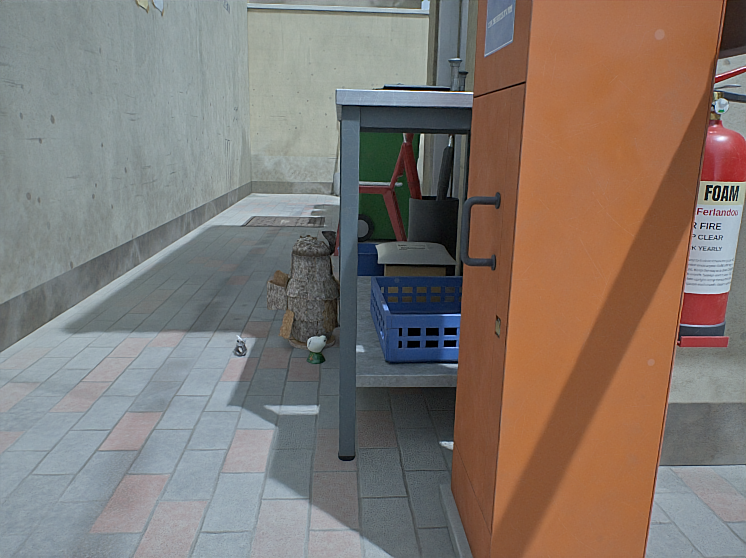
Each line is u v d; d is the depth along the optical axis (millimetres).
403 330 1363
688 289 1082
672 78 740
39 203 2206
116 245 2980
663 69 737
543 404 834
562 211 771
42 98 2222
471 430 1014
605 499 875
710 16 726
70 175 2461
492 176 888
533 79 731
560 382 827
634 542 896
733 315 1275
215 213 5387
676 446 1341
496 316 865
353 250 1236
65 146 2414
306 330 2037
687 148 762
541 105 738
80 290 2565
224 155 5793
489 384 897
